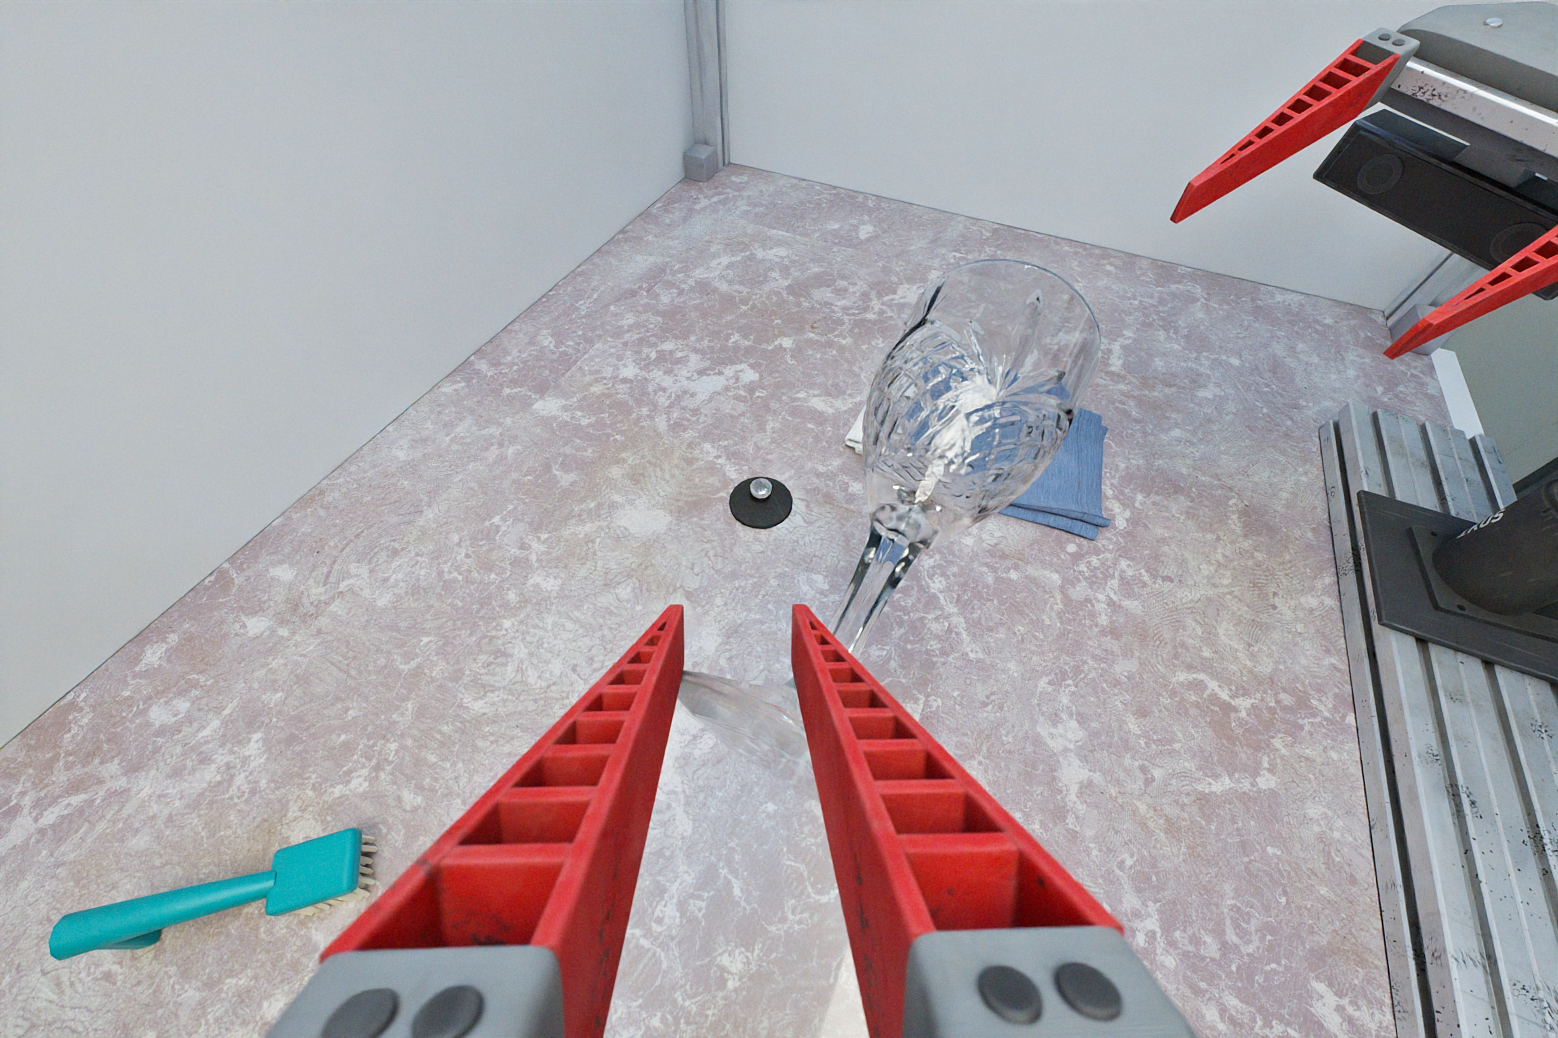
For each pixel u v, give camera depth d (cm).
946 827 7.2
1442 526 47.5
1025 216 81.7
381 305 53.5
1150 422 60.6
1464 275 65.0
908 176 84.2
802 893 35.8
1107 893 36.2
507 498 53.2
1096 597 48.4
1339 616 47.8
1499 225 27.9
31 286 34.0
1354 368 66.3
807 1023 32.3
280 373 47.8
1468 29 24.2
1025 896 6.0
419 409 59.9
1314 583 49.6
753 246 78.9
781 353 65.9
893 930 5.4
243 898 32.2
